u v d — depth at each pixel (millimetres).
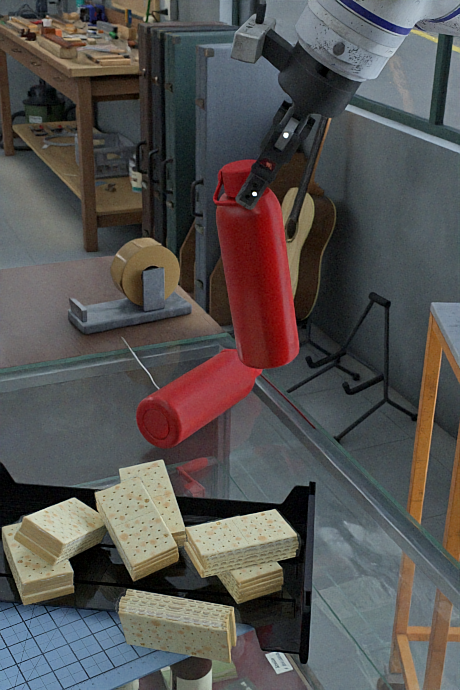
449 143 2955
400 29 861
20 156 6417
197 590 951
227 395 1259
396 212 3215
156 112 4062
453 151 2870
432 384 1727
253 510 1060
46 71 4888
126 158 5200
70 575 934
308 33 876
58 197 5550
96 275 1780
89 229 4645
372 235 3383
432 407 1748
